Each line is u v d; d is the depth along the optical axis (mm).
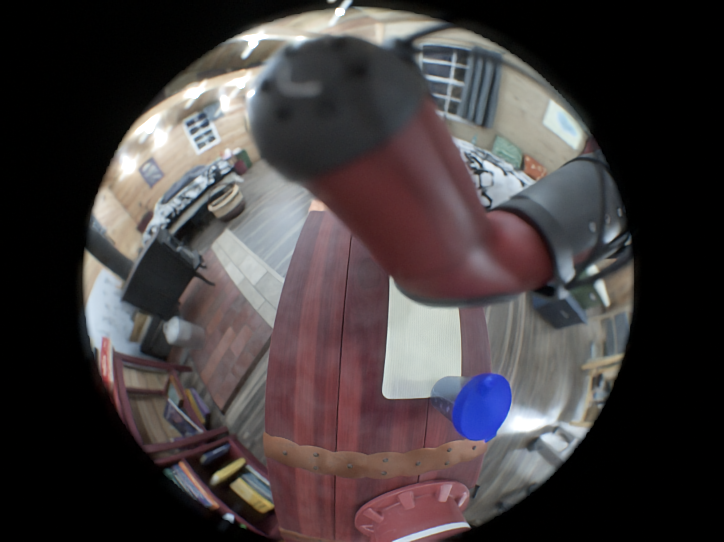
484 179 648
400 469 101
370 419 152
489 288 67
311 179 53
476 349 187
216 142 1457
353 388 177
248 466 242
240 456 273
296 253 291
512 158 764
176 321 461
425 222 53
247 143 2093
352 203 57
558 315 481
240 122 1546
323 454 120
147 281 327
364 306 235
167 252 426
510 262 59
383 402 165
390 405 162
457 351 187
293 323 224
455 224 52
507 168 643
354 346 206
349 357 199
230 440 316
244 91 900
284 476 87
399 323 216
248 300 790
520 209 52
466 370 174
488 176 614
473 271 64
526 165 709
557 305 462
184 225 1556
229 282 859
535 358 497
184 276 590
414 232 57
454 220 51
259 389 554
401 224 56
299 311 234
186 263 589
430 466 97
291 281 261
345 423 150
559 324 497
